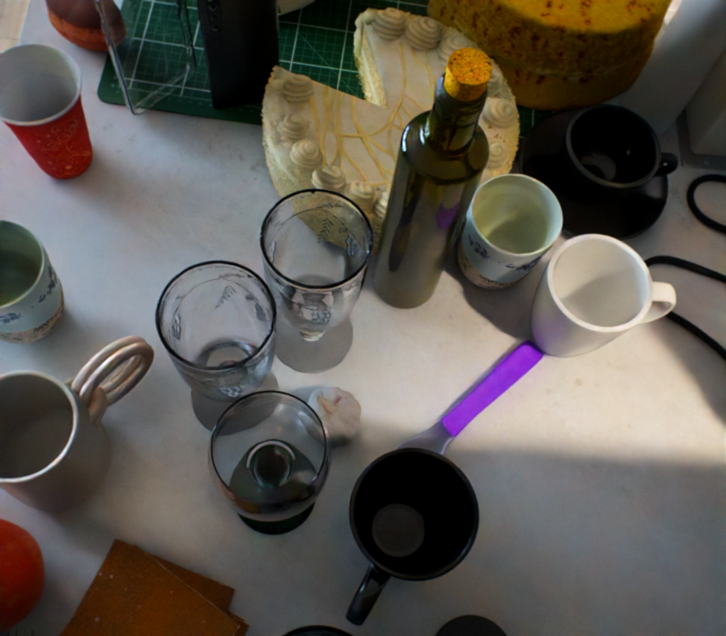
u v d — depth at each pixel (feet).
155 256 2.335
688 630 2.077
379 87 2.441
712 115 2.509
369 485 1.909
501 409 2.257
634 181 2.323
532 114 2.646
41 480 1.781
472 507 1.809
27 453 2.069
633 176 2.460
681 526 2.179
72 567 1.996
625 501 2.190
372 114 2.360
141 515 2.059
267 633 1.981
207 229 2.384
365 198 2.194
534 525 2.143
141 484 2.088
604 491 2.195
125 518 2.052
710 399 2.328
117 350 1.919
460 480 1.836
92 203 2.381
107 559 1.911
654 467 2.235
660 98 2.472
